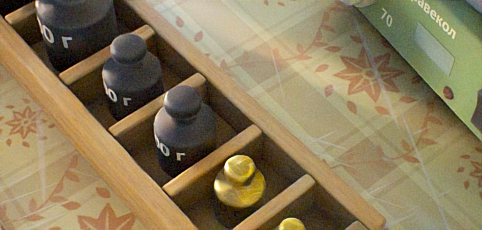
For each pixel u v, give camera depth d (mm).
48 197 392
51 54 423
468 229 383
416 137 418
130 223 383
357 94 436
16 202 390
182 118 358
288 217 365
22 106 429
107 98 404
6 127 419
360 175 402
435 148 413
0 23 424
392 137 418
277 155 382
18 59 408
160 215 349
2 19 426
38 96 414
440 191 397
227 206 355
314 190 367
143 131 389
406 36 419
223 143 404
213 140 377
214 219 376
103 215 386
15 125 420
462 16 376
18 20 426
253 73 445
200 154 374
